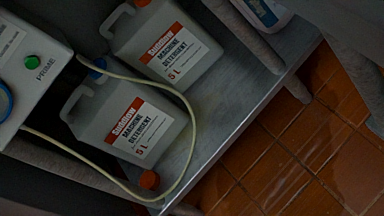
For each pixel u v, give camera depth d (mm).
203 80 1102
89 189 1027
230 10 782
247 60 1038
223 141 988
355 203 924
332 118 1042
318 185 998
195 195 1208
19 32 577
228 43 1099
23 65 610
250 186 1112
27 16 607
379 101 549
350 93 1036
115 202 1074
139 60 989
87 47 1435
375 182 914
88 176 841
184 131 1073
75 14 1340
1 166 811
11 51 586
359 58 461
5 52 582
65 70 1331
